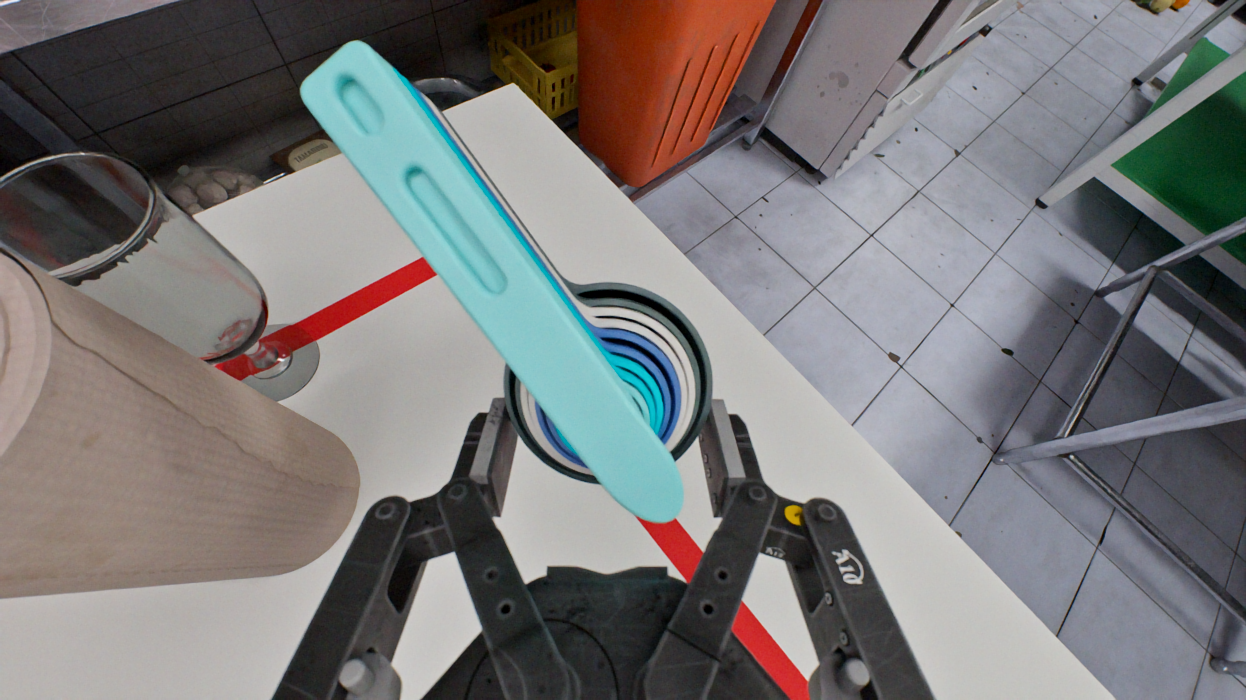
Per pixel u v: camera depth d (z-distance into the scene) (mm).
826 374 1264
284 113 1095
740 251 1393
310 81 99
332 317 378
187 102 947
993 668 344
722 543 114
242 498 203
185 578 209
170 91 914
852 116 1334
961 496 1178
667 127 1066
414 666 294
